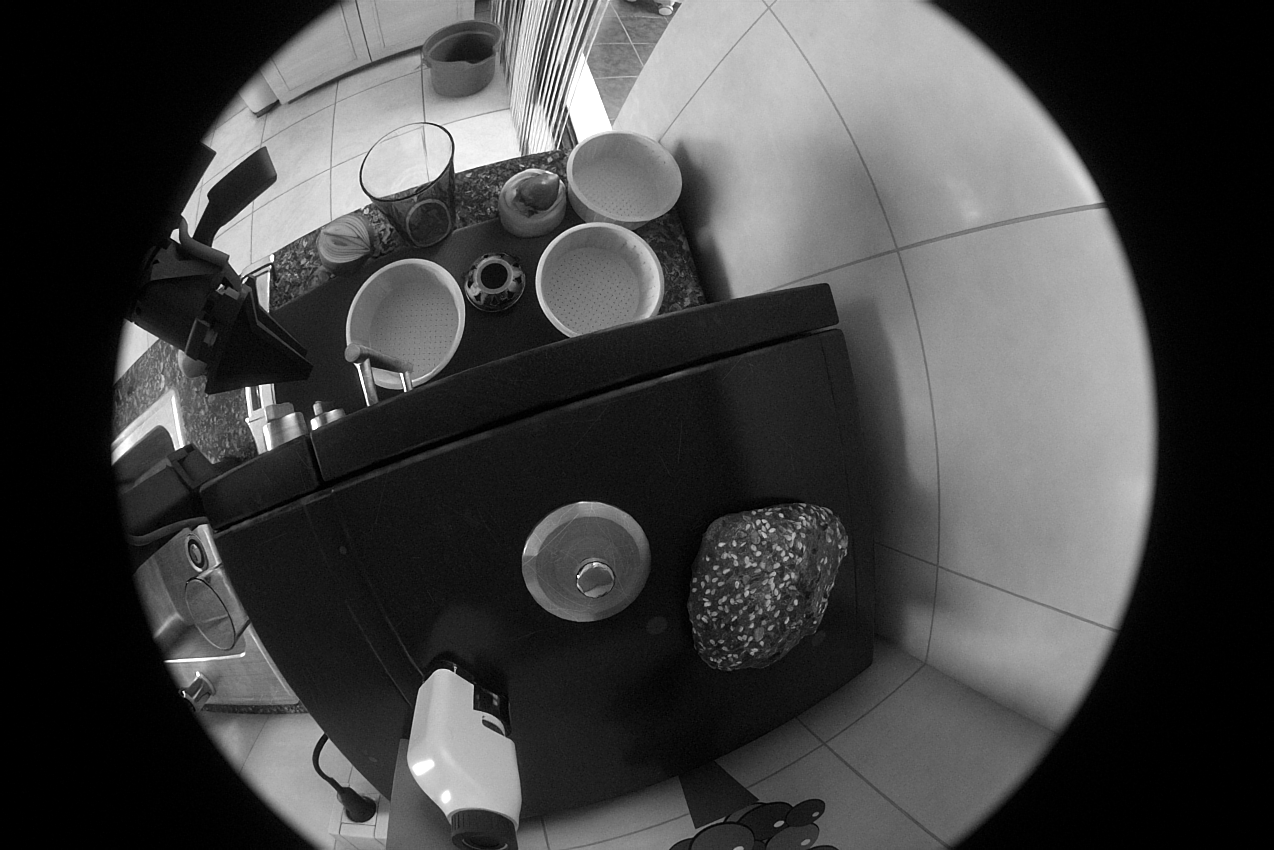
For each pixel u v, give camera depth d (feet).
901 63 0.475
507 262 1.372
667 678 0.802
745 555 0.709
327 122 3.238
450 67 3.052
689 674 0.816
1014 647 0.623
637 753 0.804
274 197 3.186
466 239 1.400
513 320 1.485
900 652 1.097
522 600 0.709
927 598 0.973
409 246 1.339
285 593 0.570
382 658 0.636
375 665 0.632
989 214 0.507
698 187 1.489
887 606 1.166
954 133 0.478
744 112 1.042
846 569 0.912
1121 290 0.263
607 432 0.728
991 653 0.706
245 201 0.433
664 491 0.764
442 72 3.161
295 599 0.578
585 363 0.715
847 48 0.570
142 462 1.108
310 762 0.928
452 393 0.659
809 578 0.720
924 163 0.597
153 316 0.323
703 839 0.669
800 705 0.930
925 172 0.608
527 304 1.494
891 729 0.808
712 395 0.775
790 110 0.872
